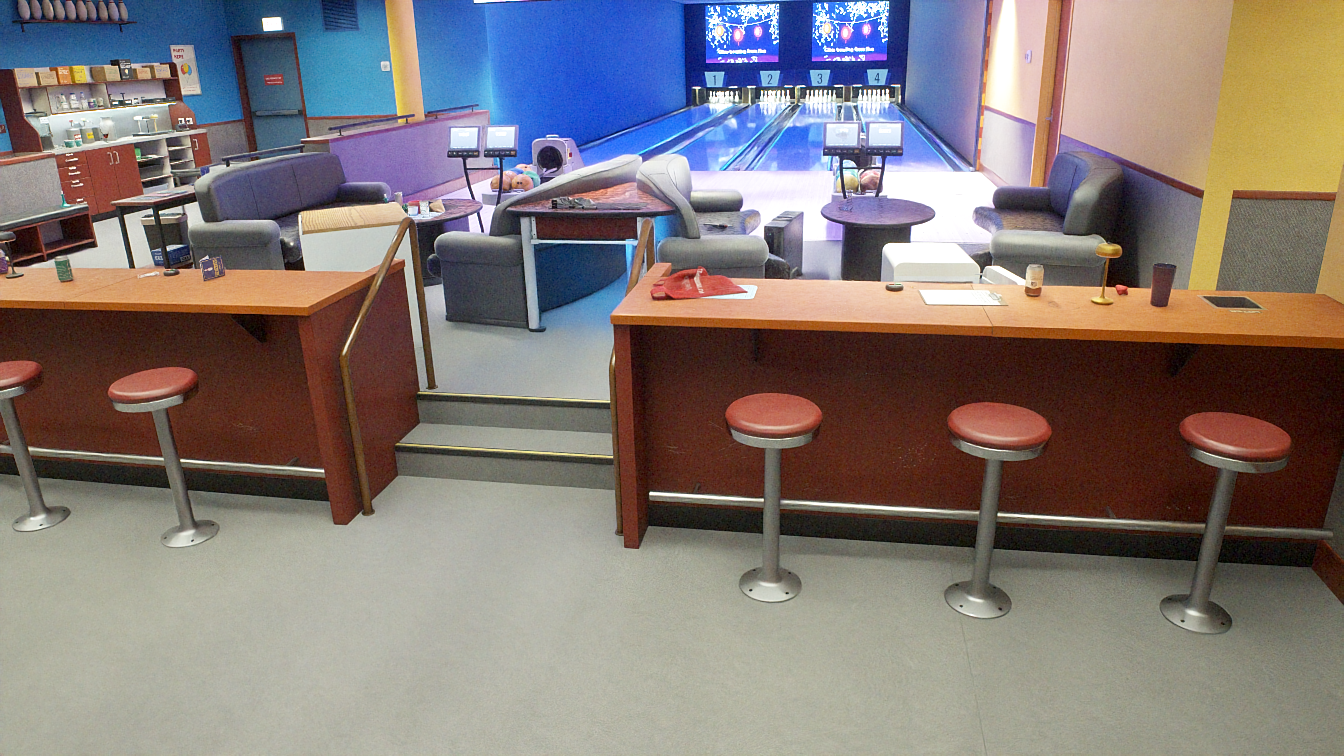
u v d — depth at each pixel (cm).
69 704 289.3
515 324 574.6
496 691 294.8
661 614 334.1
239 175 691.9
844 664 303.9
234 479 431.2
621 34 2022.0
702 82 2868.4
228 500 428.2
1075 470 353.3
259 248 646.6
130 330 412.7
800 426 310.9
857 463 369.3
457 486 438.0
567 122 1651.3
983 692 288.0
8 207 827.7
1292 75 449.3
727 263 537.0
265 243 643.4
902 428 360.4
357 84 1318.2
